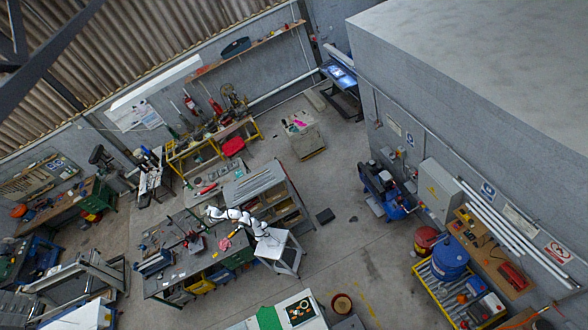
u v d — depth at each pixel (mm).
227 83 5709
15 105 697
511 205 1999
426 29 2488
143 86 3132
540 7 2185
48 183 5880
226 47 5642
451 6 2629
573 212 1518
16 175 5460
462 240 2579
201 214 4052
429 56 2216
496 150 1890
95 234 6221
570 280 1751
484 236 2528
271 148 6134
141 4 4615
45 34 4351
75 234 6468
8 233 5710
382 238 4128
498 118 1728
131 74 5287
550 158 1492
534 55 1859
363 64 3294
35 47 4382
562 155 1415
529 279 2185
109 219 6400
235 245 3841
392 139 3654
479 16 2374
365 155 5217
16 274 4941
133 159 6448
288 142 6086
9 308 4727
